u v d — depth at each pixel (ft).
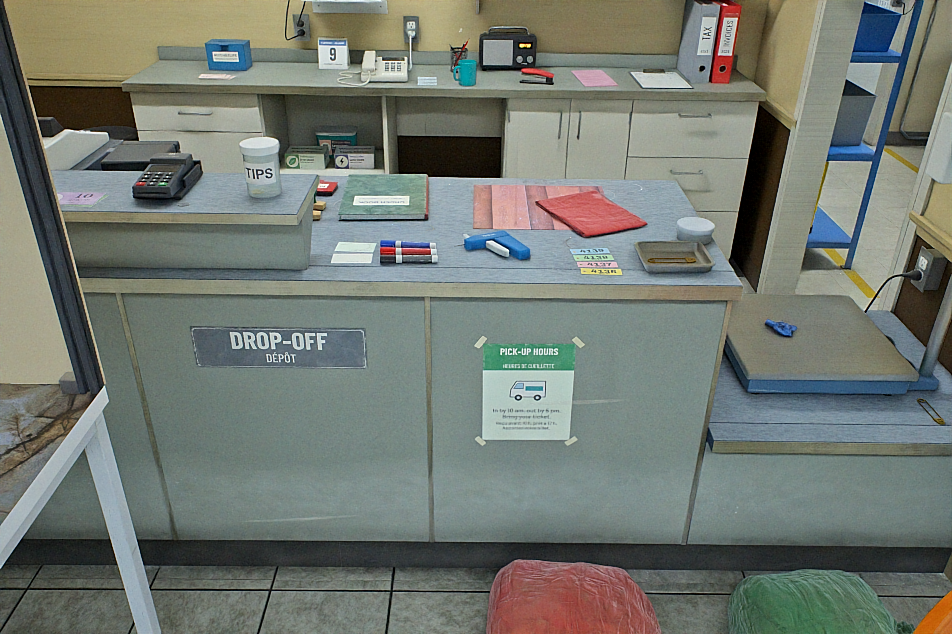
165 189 5.274
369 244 6.123
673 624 6.720
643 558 7.174
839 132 12.224
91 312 5.871
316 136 12.215
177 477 6.644
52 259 3.976
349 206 6.648
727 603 6.924
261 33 12.008
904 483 6.697
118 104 12.527
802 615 5.835
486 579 7.113
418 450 6.513
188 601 6.853
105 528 6.922
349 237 6.237
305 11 11.856
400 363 6.098
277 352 6.036
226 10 11.848
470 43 12.086
